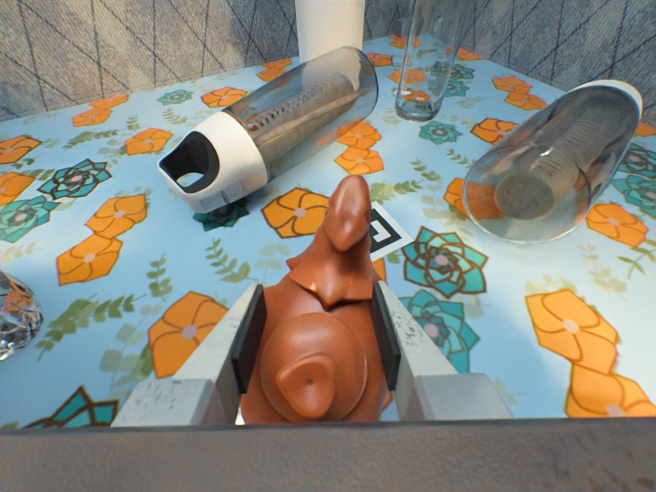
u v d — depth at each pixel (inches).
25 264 9.11
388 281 8.37
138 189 11.31
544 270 8.47
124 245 9.50
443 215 9.98
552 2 14.58
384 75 17.56
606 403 6.28
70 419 6.35
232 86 17.13
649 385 6.48
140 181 11.62
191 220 10.15
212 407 2.14
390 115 14.46
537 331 7.32
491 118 14.02
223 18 16.44
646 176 11.00
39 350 7.35
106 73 15.71
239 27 17.12
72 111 15.64
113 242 9.60
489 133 13.18
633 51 12.74
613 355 6.91
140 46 15.58
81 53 14.67
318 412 2.95
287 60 19.54
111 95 16.52
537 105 14.71
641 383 6.51
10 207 10.83
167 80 17.30
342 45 12.65
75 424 6.29
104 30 14.48
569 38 14.54
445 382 2.12
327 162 12.10
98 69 15.43
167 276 8.68
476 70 17.67
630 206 10.02
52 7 13.13
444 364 2.43
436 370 2.37
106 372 6.96
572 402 6.31
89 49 14.71
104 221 10.23
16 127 14.68
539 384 6.55
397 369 2.77
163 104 15.88
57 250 9.44
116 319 7.84
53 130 14.39
